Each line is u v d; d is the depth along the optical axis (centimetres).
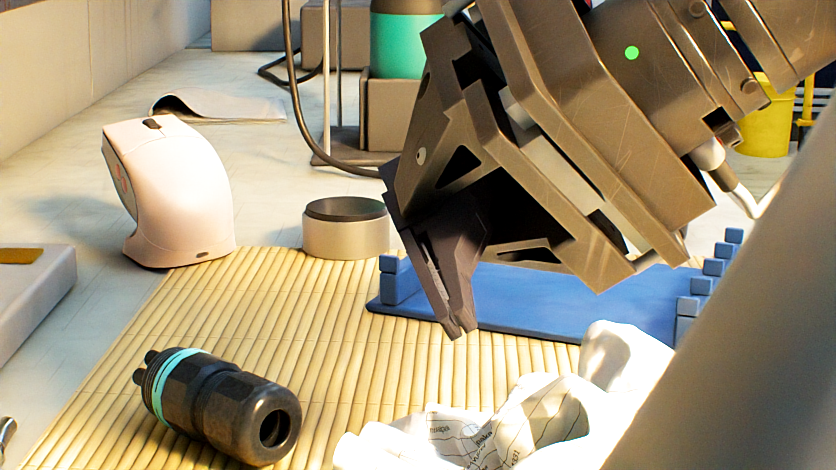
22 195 94.4
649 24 34.9
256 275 73.6
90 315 66.9
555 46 34.6
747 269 5.3
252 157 108.7
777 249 5.1
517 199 40.0
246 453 46.9
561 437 42.4
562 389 42.7
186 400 48.8
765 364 5.0
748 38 34.0
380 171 42.3
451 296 35.8
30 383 57.1
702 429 5.2
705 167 38.6
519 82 33.0
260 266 75.4
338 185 98.2
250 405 46.8
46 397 55.5
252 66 168.6
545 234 38.4
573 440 40.4
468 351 61.5
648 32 34.9
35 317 63.6
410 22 106.0
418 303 66.9
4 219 87.1
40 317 64.5
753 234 5.5
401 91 106.6
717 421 5.1
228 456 49.4
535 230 38.7
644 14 35.1
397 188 39.9
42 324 65.3
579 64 33.6
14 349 60.0
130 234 78.5
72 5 129.6
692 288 62.5
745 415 5.0
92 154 109.9
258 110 129.2
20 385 56.8
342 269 75.0
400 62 107.1
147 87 149.9
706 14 34.2
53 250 69.9
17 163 106.2
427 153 37.8
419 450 47.2
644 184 36.8
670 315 65.1
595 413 41.0
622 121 34.7
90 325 65.3
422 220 39.0
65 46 127.6
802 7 33.4
